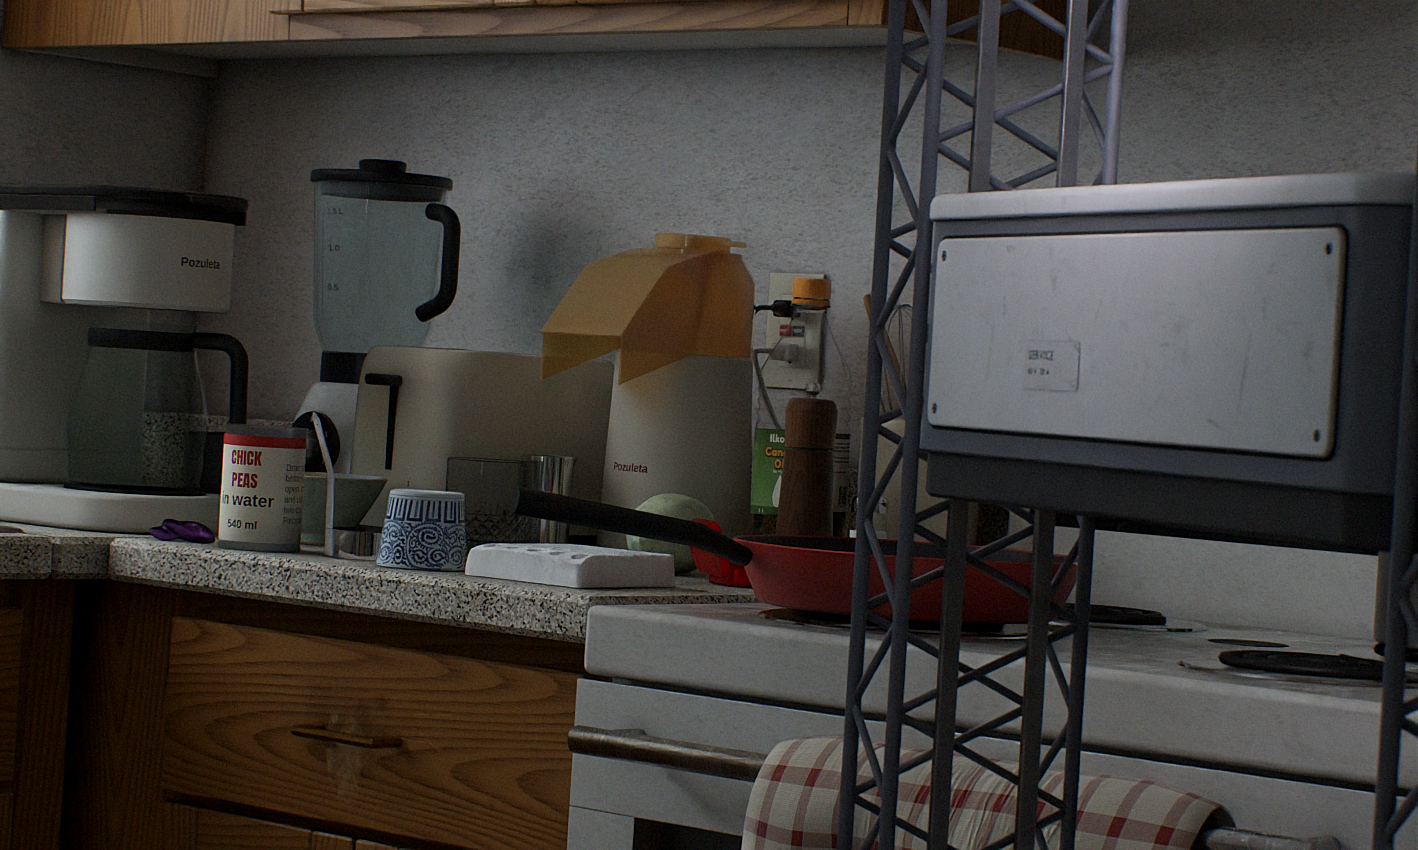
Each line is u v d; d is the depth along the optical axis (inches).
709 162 137.51
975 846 91.71
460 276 146.62
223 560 118.83
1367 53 117.88
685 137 138.40
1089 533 74.91
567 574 111.21
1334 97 118.68
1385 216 57.17
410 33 131.86
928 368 71.98
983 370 69.41
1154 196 63.51
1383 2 117.54
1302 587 115.06
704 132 137.74
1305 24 119.54
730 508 127.79
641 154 139.95
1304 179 58.95
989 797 92.26
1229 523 61.03
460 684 112.35
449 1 129.34
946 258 71.19
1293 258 59.07
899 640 73.22
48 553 121.13
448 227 136.96
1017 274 68.28
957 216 70.84
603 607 106.41
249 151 155.82
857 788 75.34
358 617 116.83
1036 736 74.51
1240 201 60.75
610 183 141.04
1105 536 120.43
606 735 102.52
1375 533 57.33
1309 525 58.67
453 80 147.28
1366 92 117.86
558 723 109.39
